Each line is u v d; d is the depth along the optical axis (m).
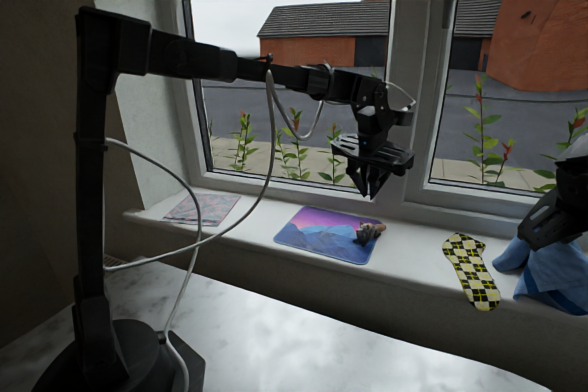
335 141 0.566
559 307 0.458
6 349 0.458
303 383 0.401
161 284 0.580
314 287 0.691
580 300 0.447
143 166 0.777
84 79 0.227
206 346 0.456
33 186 0.998
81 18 0.215
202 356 0.440
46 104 0.783
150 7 0.708
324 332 0.475
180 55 0.240
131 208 0.815
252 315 0.508
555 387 0.566
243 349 0.450
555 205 0.399
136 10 0.674
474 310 0.560
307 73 0.360
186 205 0.815
